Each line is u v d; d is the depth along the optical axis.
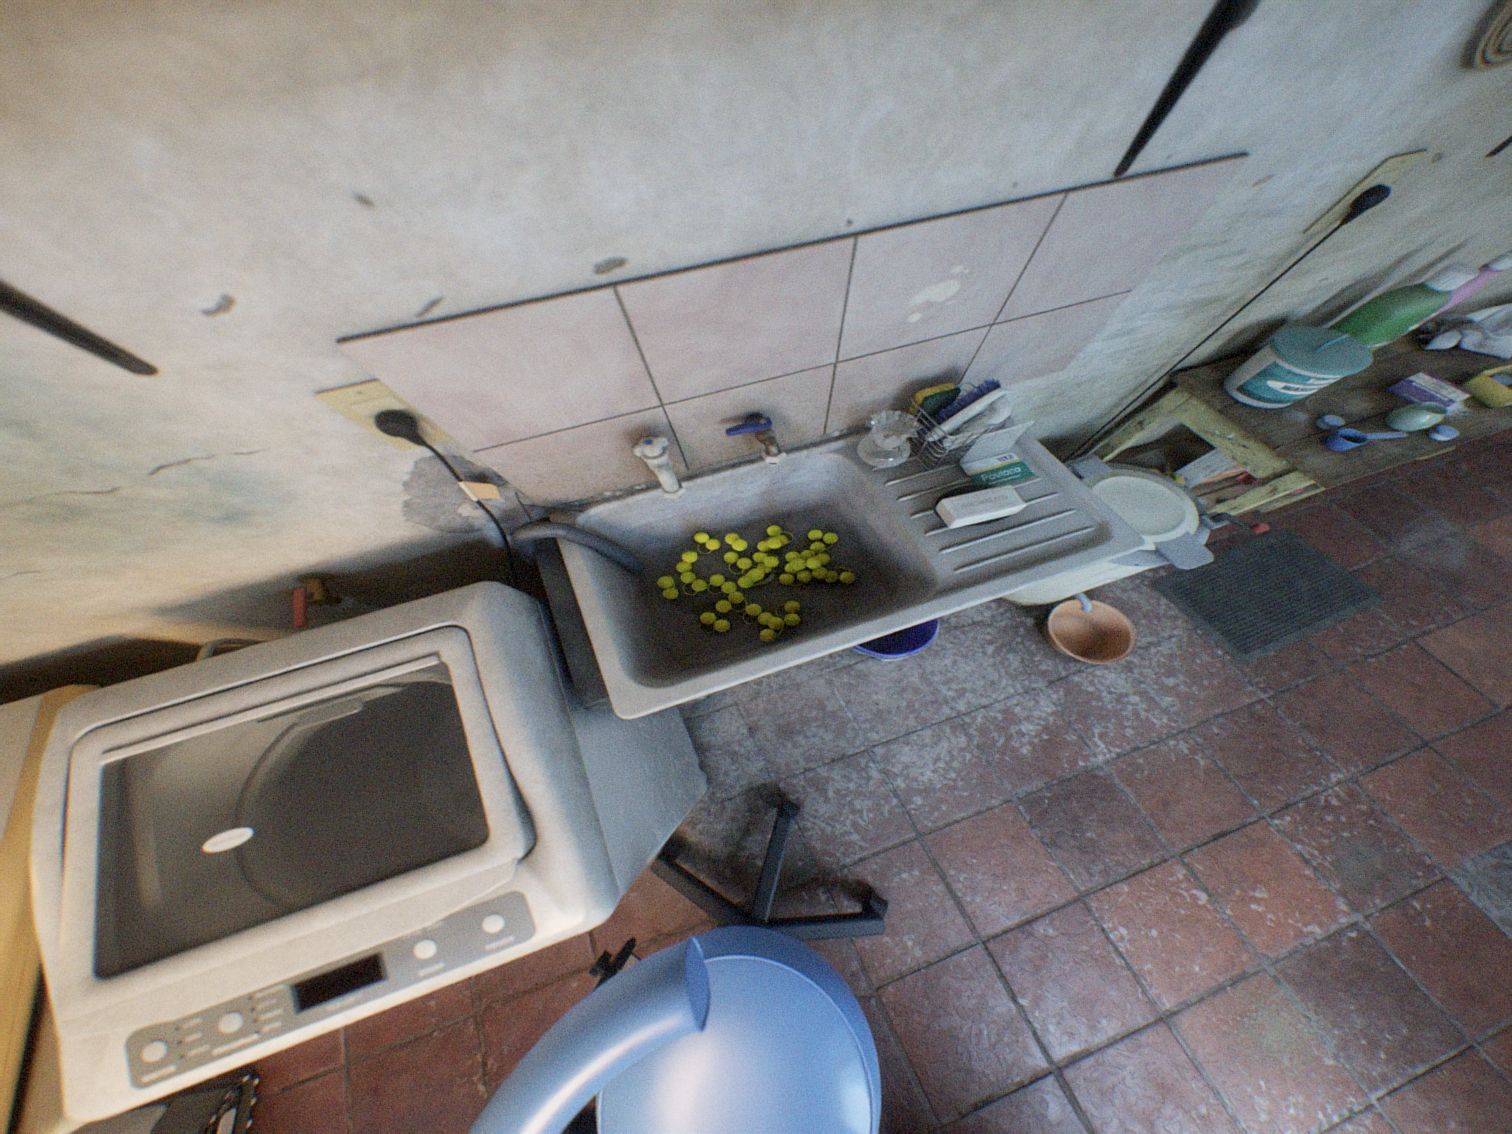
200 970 0.465
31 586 0.597
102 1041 0.467
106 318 0.360
